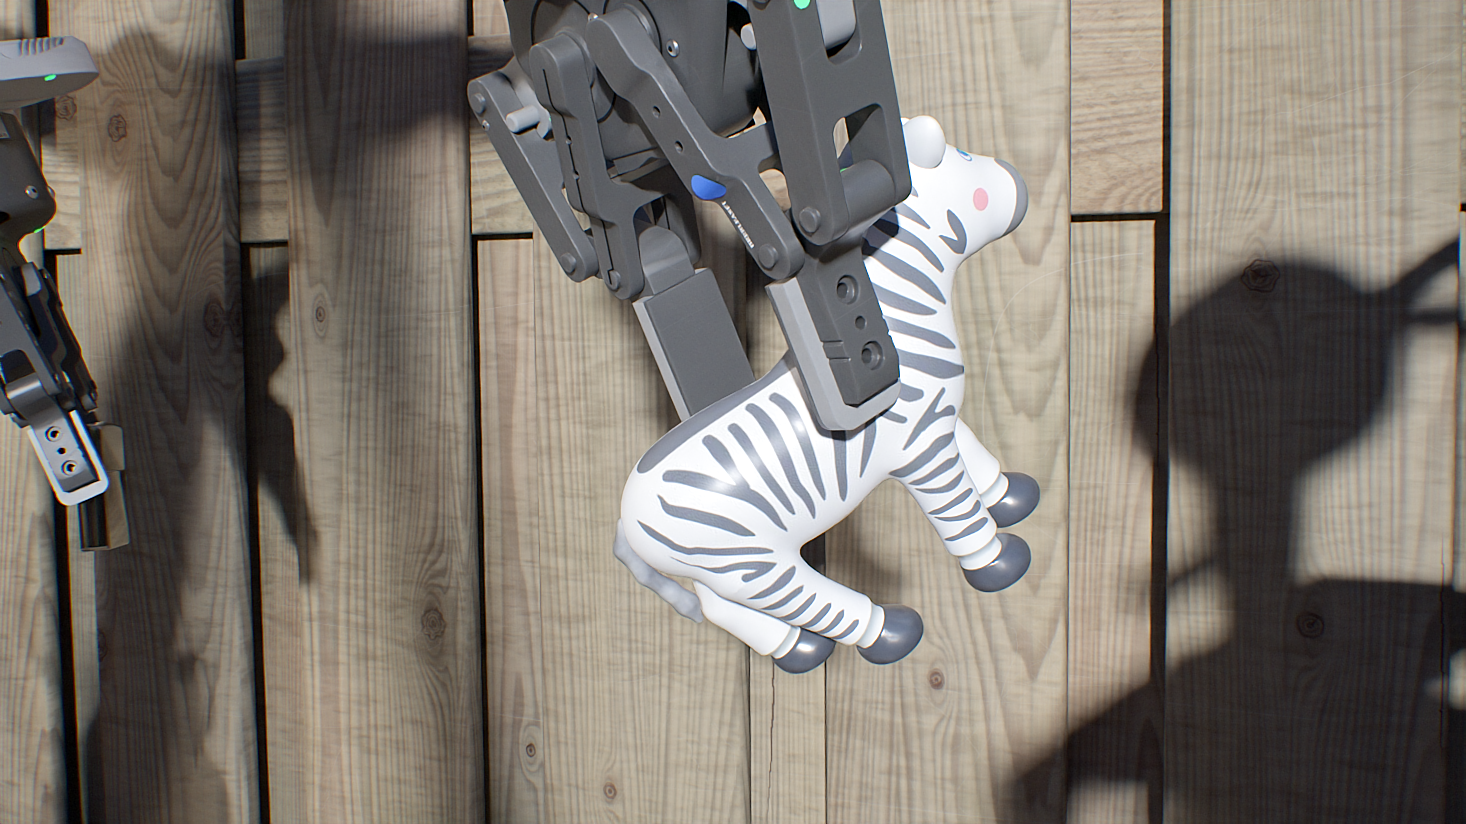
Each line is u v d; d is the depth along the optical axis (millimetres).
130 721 1002
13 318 589
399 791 915
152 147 960
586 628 853
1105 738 770
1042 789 753
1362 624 687
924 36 751
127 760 1006
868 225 311
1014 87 735
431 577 894
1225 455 706
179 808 989
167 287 963
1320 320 685
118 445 663
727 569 347
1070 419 767
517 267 893
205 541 964
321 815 941
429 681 900
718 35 302
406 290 888
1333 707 694
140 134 964
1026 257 738
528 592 905
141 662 994
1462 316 690
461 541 884
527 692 910
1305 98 681
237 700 962
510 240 893
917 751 778
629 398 832
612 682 849
